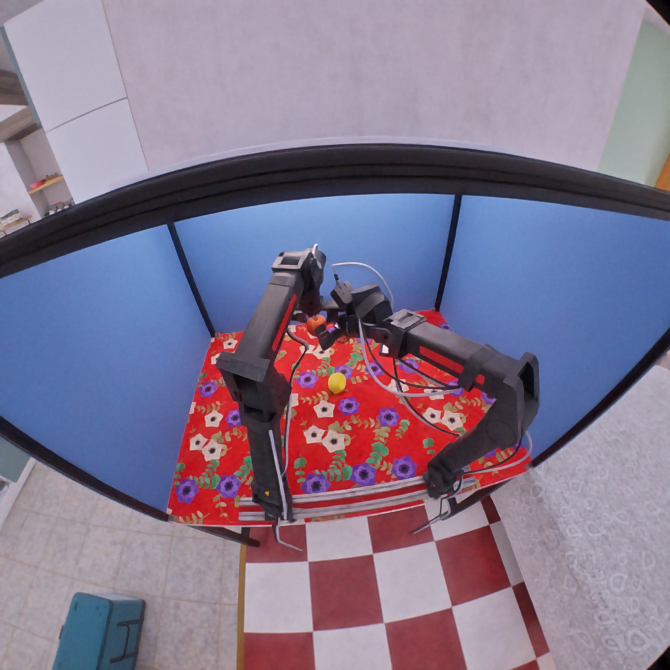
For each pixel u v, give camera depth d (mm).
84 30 381
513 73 556
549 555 625
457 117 674
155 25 423
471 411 748
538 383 303
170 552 1055
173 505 582
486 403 762
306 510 561
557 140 695
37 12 308
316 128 697
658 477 609
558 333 496
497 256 690
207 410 832
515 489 869
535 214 505
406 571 967
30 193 1458
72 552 966
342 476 643
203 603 875
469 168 93
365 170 96
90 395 411
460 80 591
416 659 665
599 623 371
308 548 1098
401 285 1068
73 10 337
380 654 699
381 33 505
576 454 787
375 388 861
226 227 834
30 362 287
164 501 571
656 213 102
